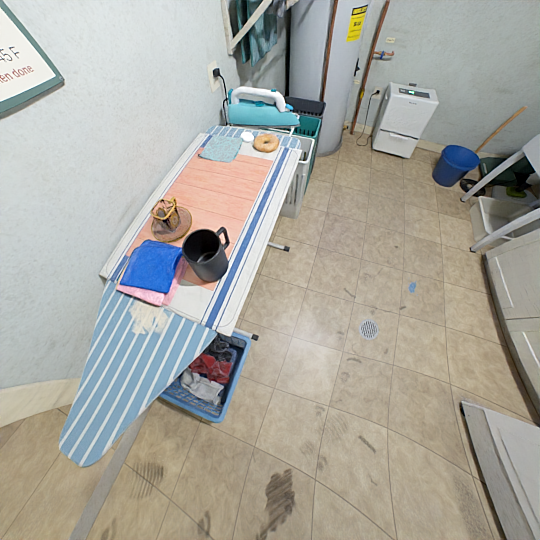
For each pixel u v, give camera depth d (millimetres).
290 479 916
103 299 550
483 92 1574
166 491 927
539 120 1614
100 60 436
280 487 906
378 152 2077
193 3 631
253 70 1207
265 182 723
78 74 405
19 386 445
